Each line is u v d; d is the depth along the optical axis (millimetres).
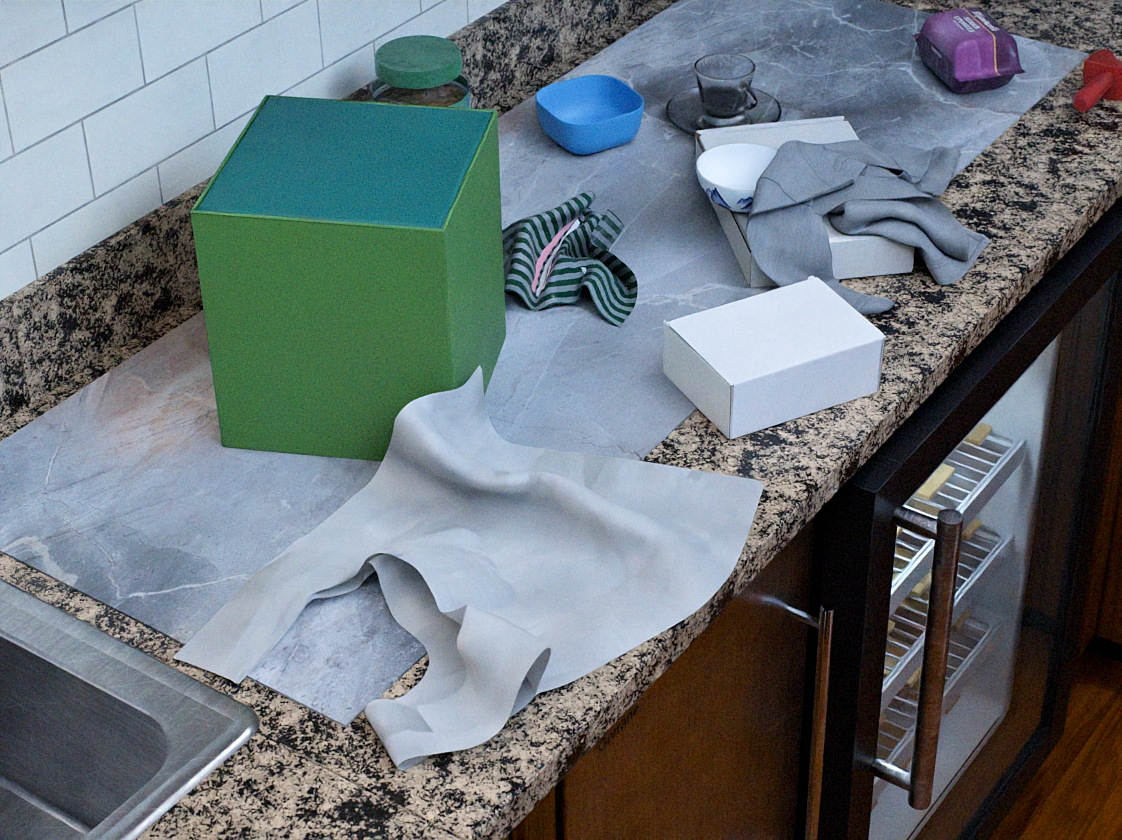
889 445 1814
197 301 1918
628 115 2108
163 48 1798
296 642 1528
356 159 1663
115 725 1503
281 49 1928
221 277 1630
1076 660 2863
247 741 1447
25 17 1657
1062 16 2397
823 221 1939
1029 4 2425
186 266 1895
